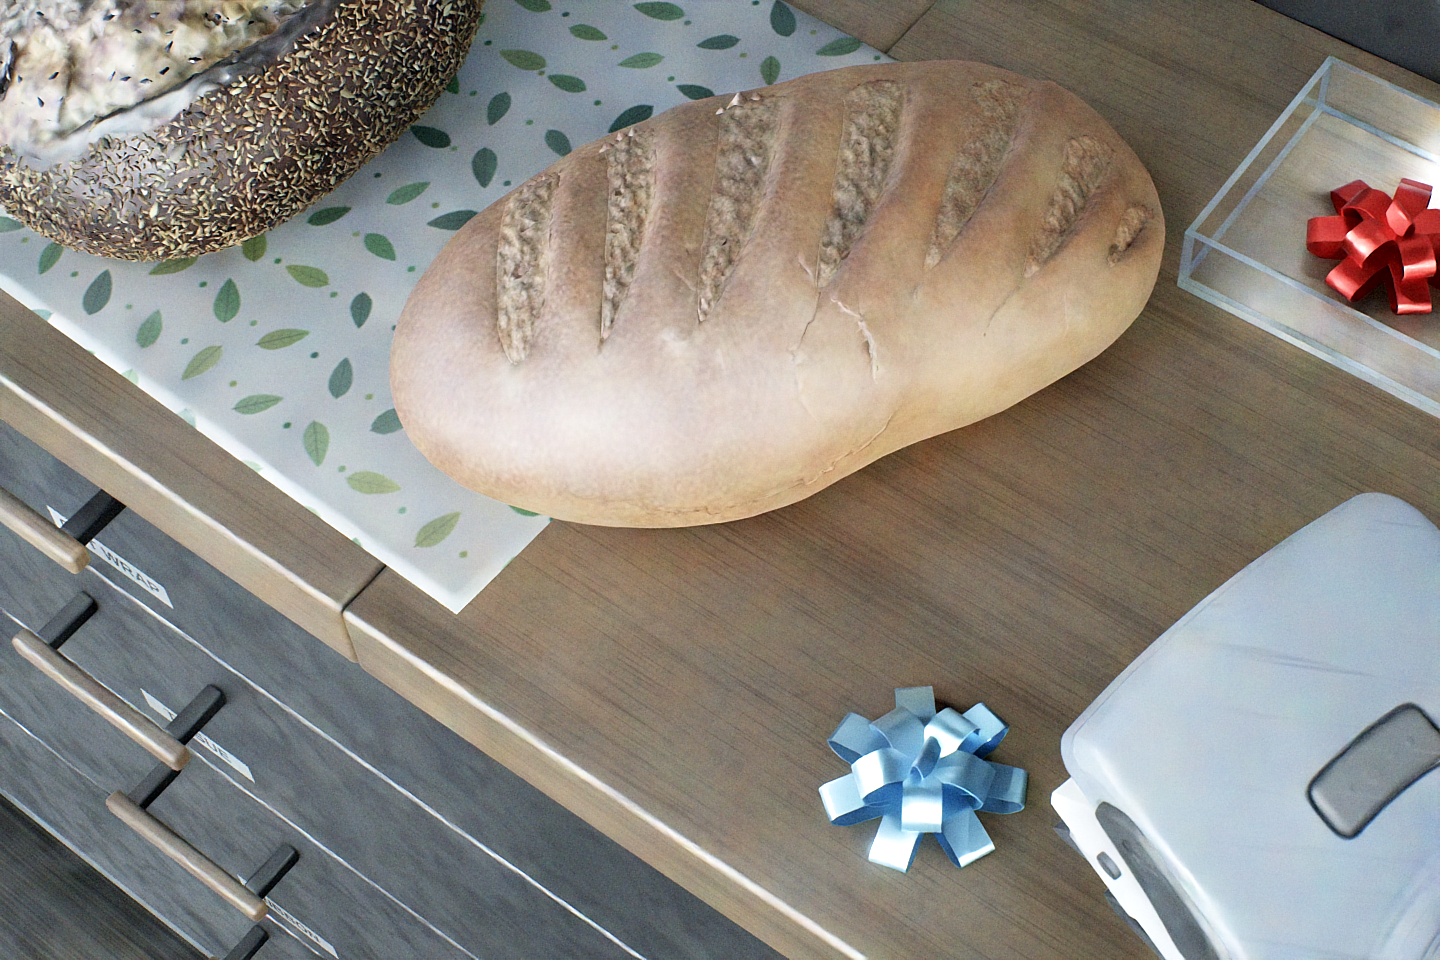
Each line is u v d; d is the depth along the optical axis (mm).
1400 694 332
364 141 883
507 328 776
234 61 840
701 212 785
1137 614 777
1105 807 340
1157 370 838
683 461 755
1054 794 463
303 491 824
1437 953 307
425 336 788
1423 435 815
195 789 1231
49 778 1490
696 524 782
